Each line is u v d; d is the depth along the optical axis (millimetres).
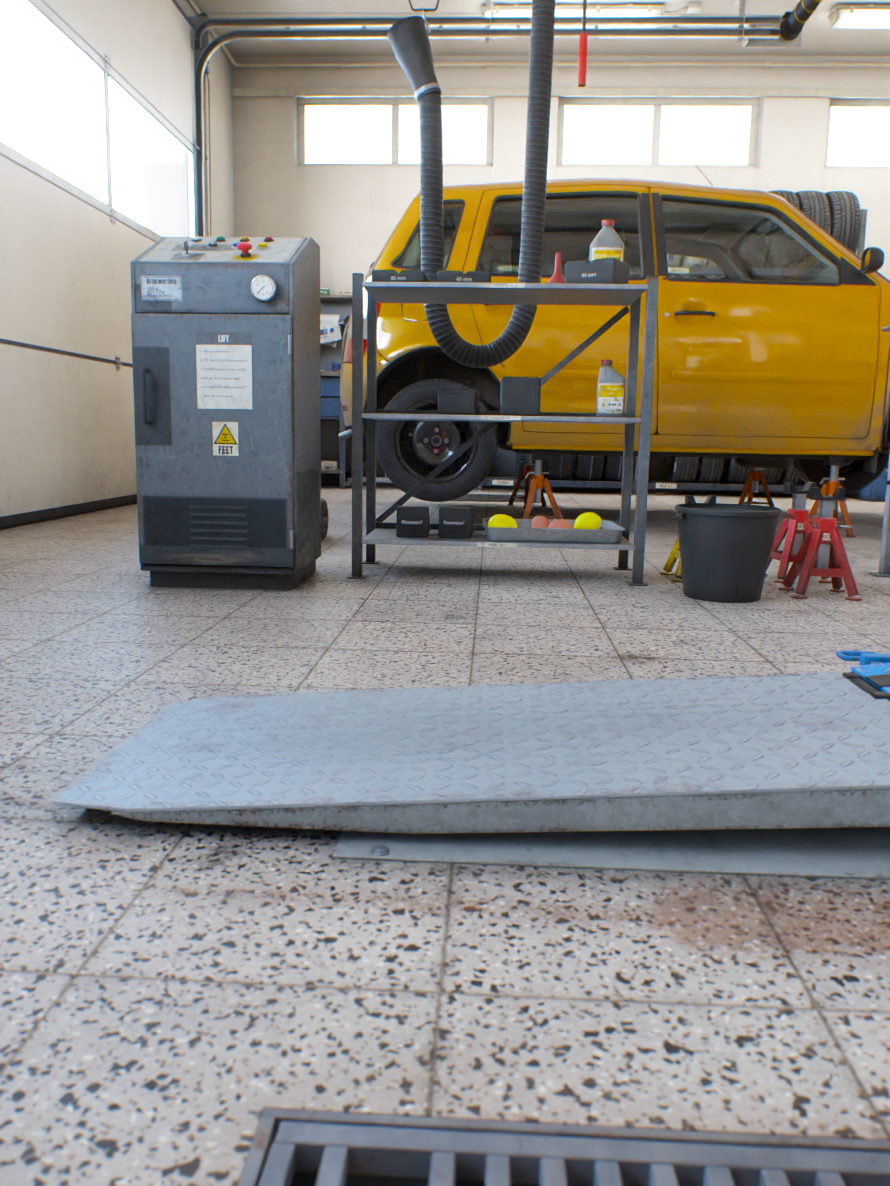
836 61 7243
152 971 781
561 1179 570
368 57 7423
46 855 989
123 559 3233
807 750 1095
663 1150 594
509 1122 617
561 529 2869
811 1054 689
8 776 1211
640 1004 747
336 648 1961
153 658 1848
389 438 4446
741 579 2561
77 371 4742
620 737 1179
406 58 3161
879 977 789
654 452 4499
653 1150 594
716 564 2559
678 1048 694
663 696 1346
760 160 7391
